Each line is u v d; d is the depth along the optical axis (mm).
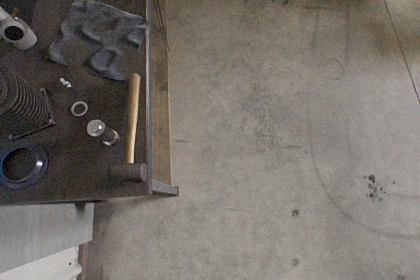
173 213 1442
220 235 1415
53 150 602
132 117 601
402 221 1469
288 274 1368
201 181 1500
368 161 1570
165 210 1445
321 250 1409
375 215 1475
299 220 1453
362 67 1770
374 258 1406
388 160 1576
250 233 1423
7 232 795
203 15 1858
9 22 583
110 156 602
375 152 1589
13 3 721
